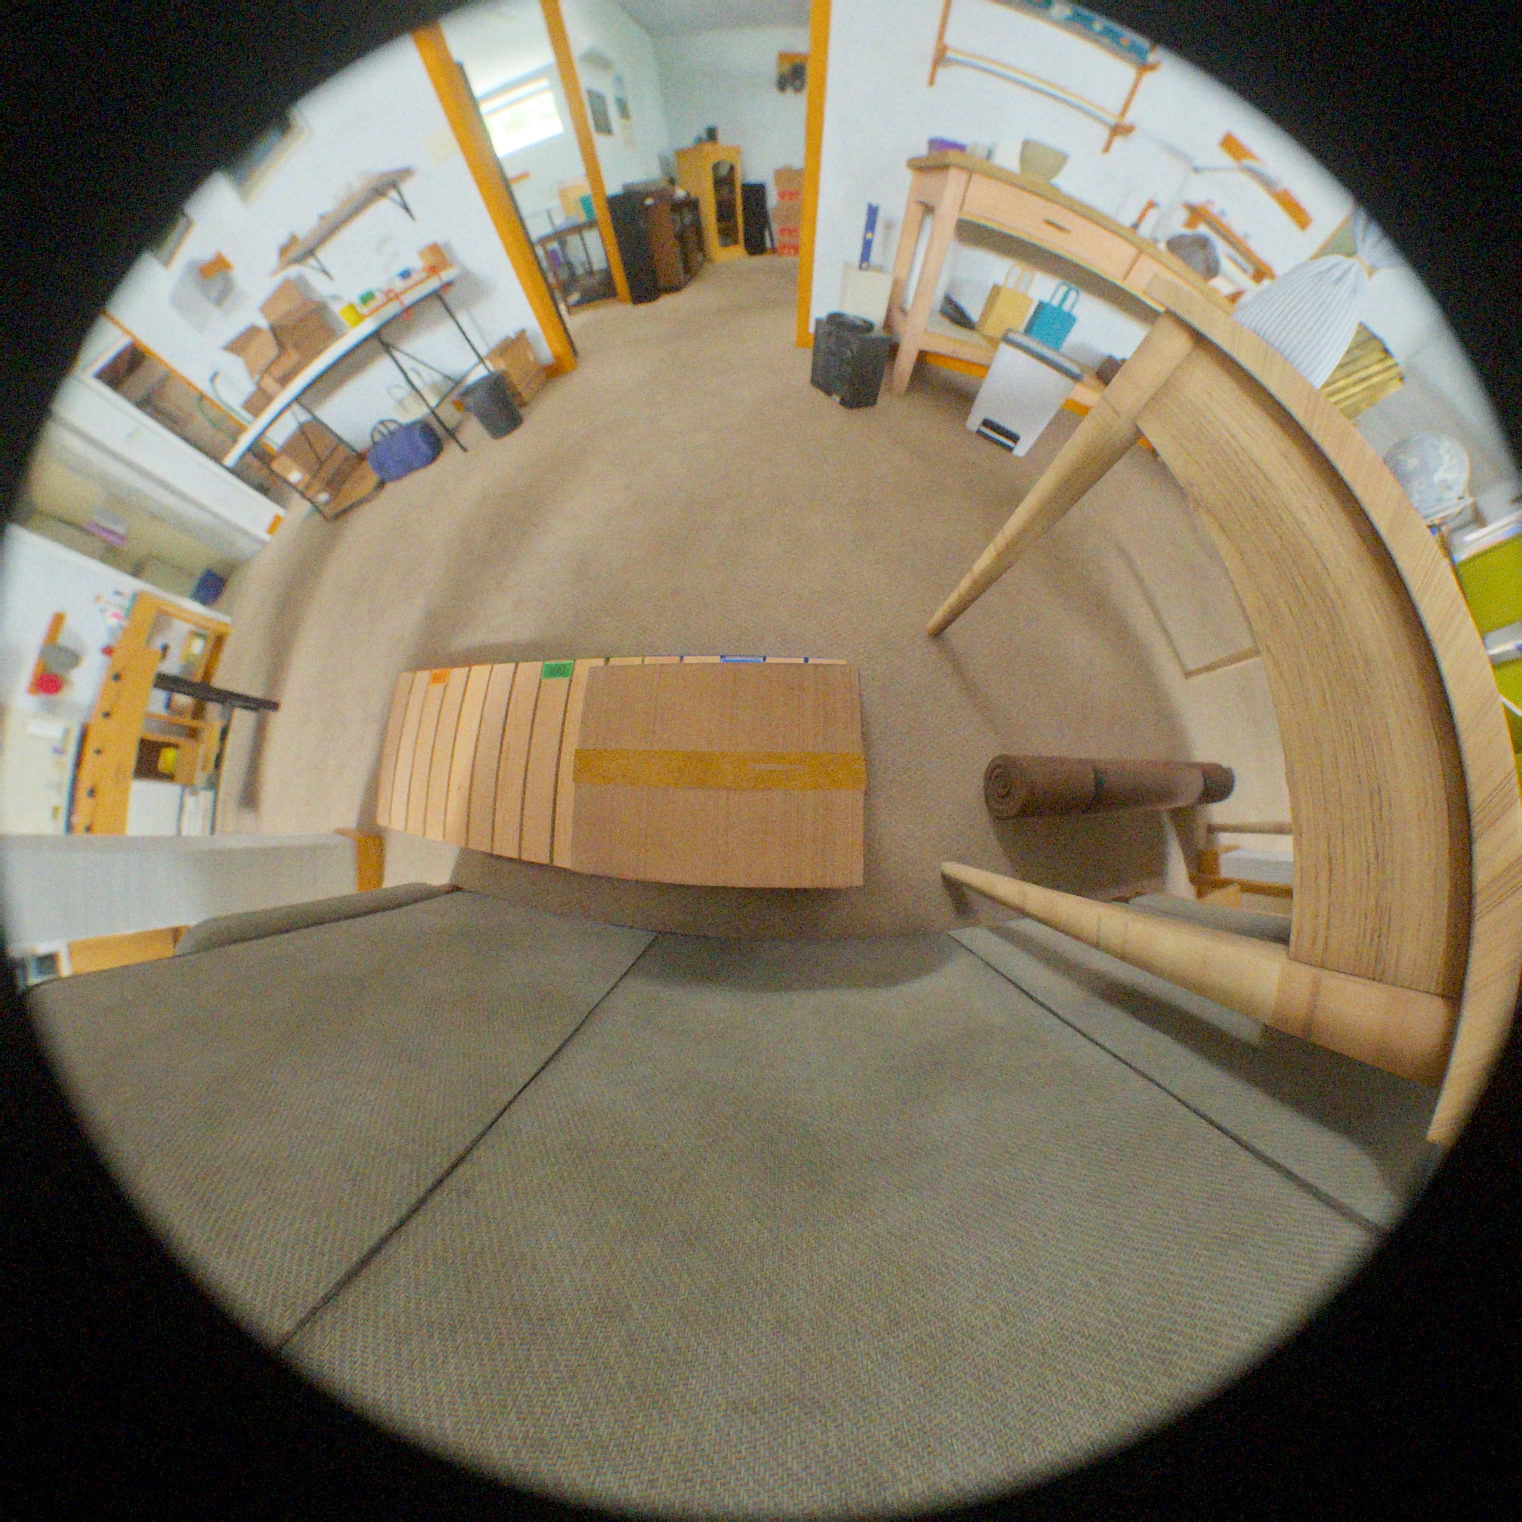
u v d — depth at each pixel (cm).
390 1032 15.5
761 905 66.2
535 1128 12.9
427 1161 7.2
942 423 99.3
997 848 67.9
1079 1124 11.5
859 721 41.2
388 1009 17.9
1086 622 80.4
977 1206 8.4
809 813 39.0
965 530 86.0
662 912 65.7
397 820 64.7
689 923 65.3
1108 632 80.0
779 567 82.0
